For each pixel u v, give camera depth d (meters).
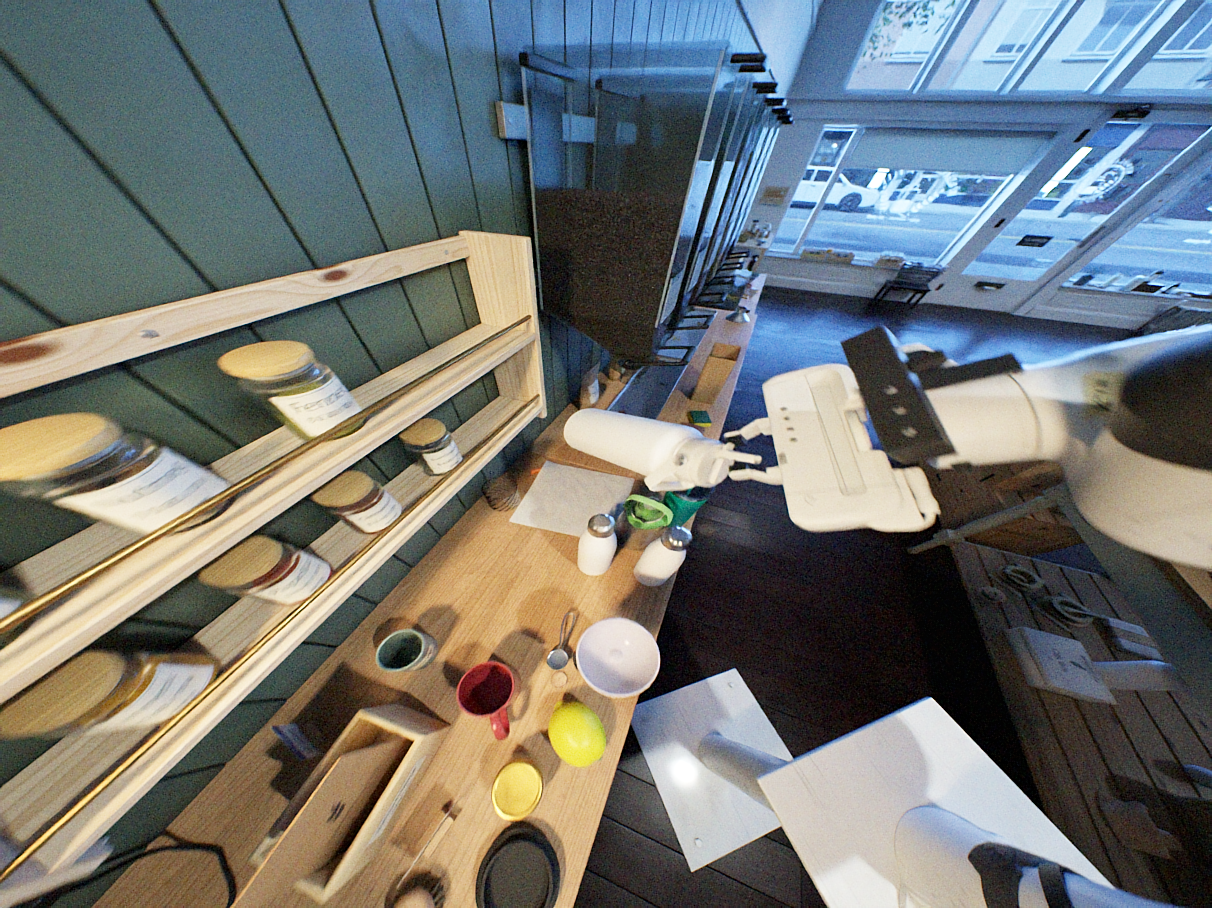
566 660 0.607
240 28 0.241
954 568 1.673
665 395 1.266
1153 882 0.825
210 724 0.326
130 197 0.231
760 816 1.021
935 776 0.491
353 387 0.432
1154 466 0.150
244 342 0.315
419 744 0.432
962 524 1.698
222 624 0.387
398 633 0.567
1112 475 0.173
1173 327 3.977
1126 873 0.834
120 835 0.397
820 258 4.663
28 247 0.204
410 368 0.474
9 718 0.246
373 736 0.503
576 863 0.437
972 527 1.446
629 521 0.699
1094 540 1.045
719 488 2.021
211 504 0.256
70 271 0.220
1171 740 1.031
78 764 0.299
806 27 2.833
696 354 1.533
